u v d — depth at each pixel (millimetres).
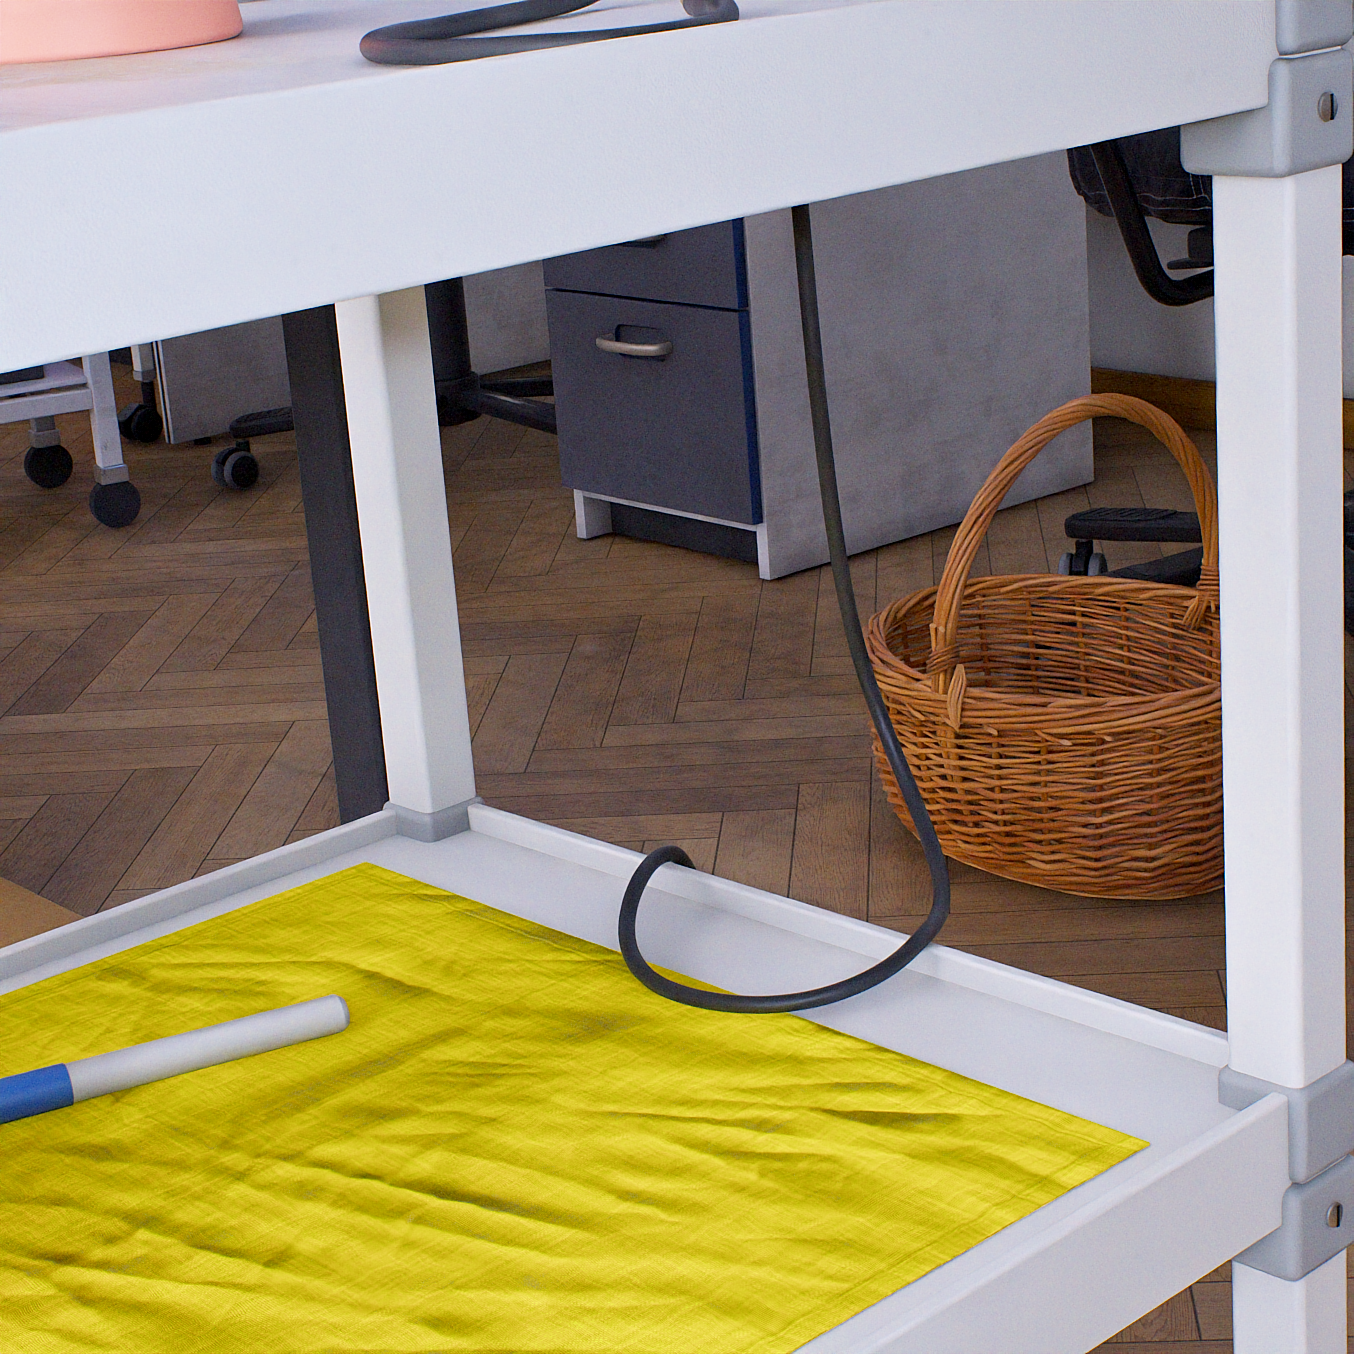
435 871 1018
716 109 564
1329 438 732
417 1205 768
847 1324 693
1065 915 2362
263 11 894
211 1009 910
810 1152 781
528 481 4080
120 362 5287
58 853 2698
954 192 3533
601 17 746
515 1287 721
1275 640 740
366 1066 858
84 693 3211
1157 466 3877
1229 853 770
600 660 3182
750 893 950
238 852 2663
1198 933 2304
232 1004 912
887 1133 789
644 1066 843
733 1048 851
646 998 892
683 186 561
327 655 1258
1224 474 738
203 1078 858
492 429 4454
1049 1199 745
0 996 934
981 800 2406
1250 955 774
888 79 597
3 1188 797
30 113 591
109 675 3274
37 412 3896
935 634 2383
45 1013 916
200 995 922
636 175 552
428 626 1031
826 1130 794
